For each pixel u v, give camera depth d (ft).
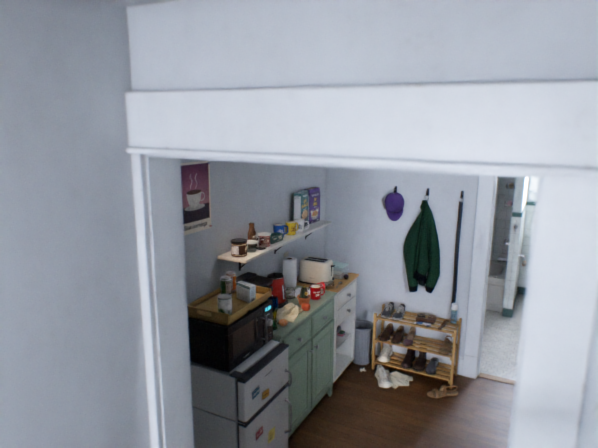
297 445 10.920
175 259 4.883
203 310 8.484
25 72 3.455
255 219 11.445
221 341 8.405
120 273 4.430
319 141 3.491
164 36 4.062
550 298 2.995
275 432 9.522
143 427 4.908
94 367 4.275
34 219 3.631
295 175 13.014
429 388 13.252
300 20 3.482
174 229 4.824
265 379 8.936
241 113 3.749
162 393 4.915
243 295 9.207
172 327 4.948
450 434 11.331
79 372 4.138
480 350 13.769
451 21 3.026
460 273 13.471
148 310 4.668
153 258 4.608
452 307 13.426
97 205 4.127
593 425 3.085
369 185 14.215
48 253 3.763
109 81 4.106
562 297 2.962
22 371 3.670
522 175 3.004
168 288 4.834
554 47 2.800
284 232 12.361
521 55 2.885
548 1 2.772
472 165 3.004
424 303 14.116
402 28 3.169
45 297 3.778
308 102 3.473
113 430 4.551
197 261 9.671
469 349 13.682
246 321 8.796
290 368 10.392
